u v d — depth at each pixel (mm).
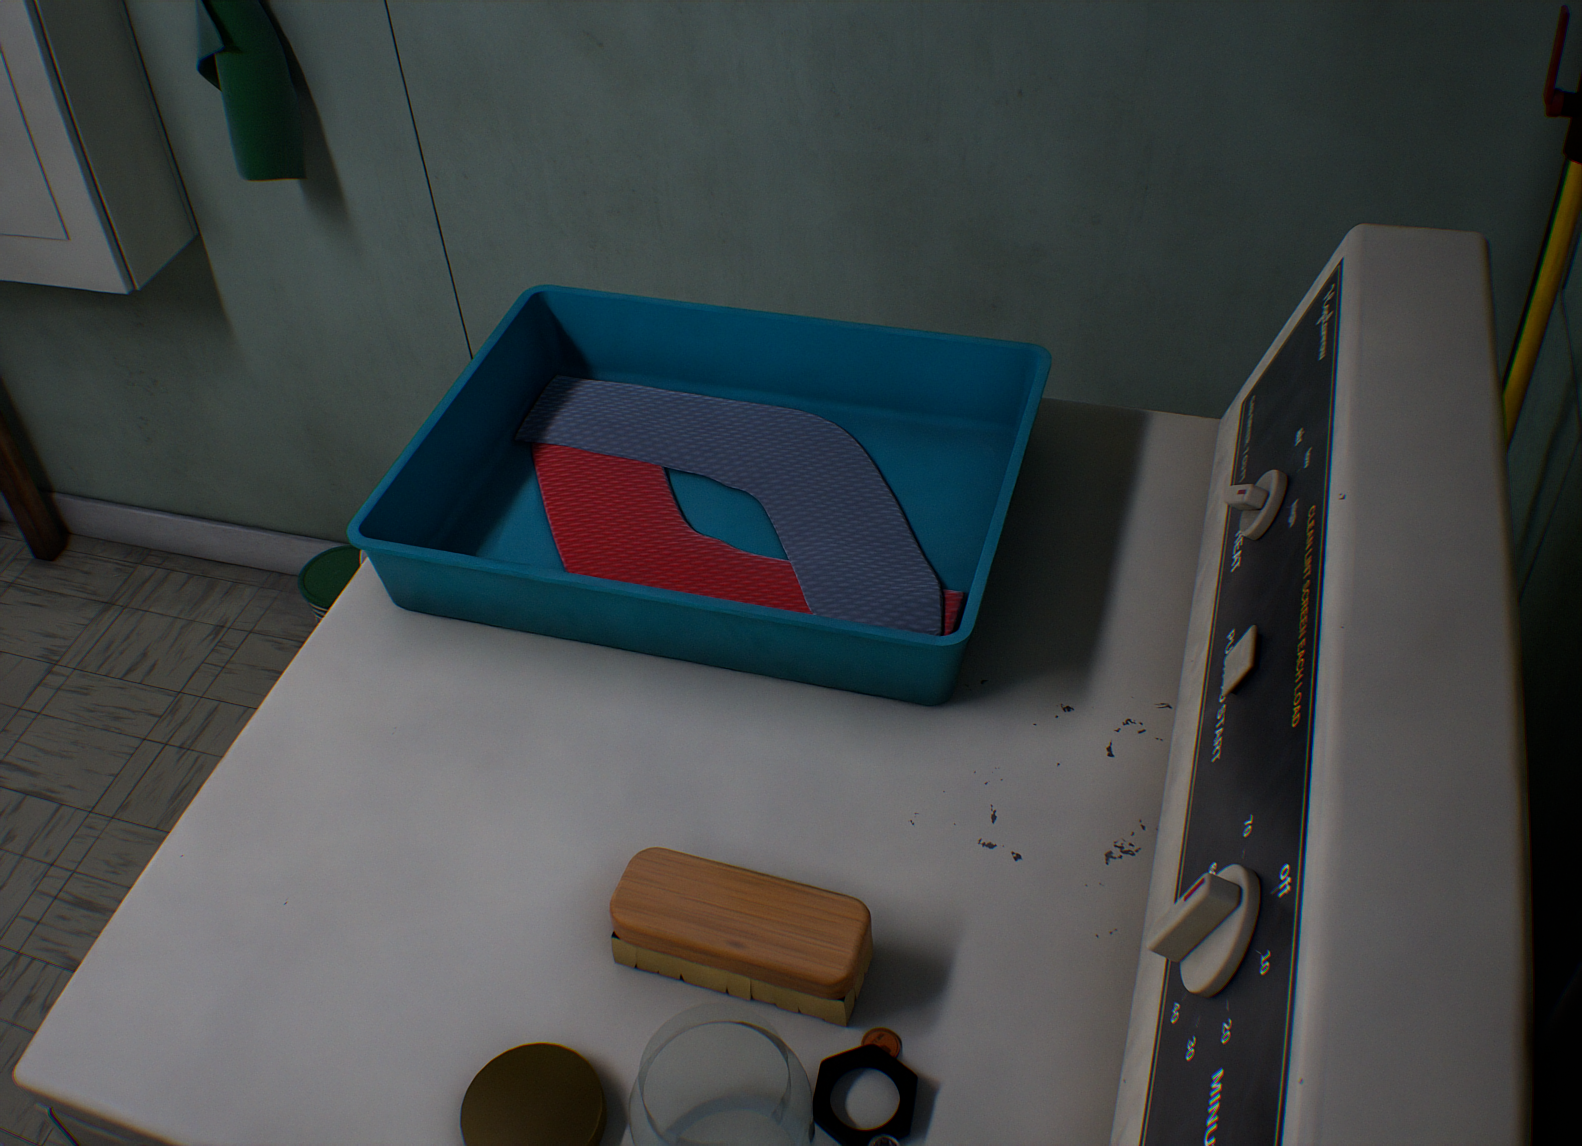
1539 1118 958
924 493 1031
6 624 2327
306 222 1879
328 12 1659
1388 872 594
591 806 853
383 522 962
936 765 861
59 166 1717
